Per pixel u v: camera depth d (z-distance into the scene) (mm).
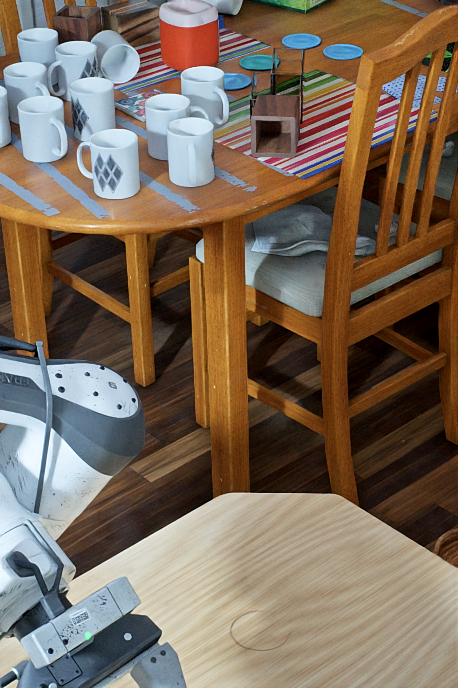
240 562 1422
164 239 3931
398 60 2405
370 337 3477
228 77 2919
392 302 2804
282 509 1491
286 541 1448
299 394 3276
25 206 2450
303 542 1446
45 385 1128
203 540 1452
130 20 3048
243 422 2788
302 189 2516
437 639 1325
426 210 2751
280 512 1487
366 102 2415
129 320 3262
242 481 2859
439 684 1277
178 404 3252
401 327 3513
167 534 1461
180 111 2550
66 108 2811
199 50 2918
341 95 2834
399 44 2406
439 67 2520
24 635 1092
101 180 2451
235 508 1495
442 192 3153
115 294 3681
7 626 1091
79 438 1132
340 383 2783
